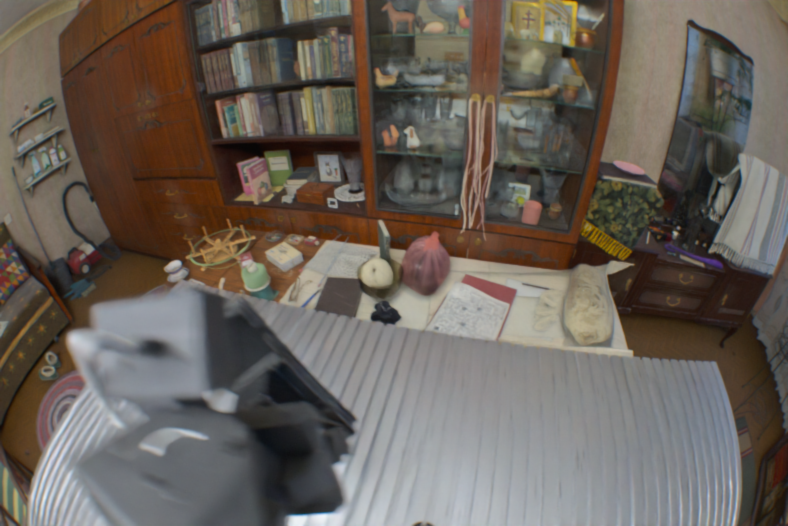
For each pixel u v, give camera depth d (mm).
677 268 1252
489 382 613
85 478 60
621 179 1142
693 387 522
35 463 765
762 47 545
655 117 1182
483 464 478
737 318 1224
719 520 236
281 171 1788
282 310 805
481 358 663
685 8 772
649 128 1225
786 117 690
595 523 358
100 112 1531
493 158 1163
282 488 156
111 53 1232
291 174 1799
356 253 1457
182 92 1320
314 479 168
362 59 1069
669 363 589
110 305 117
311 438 179
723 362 1297
